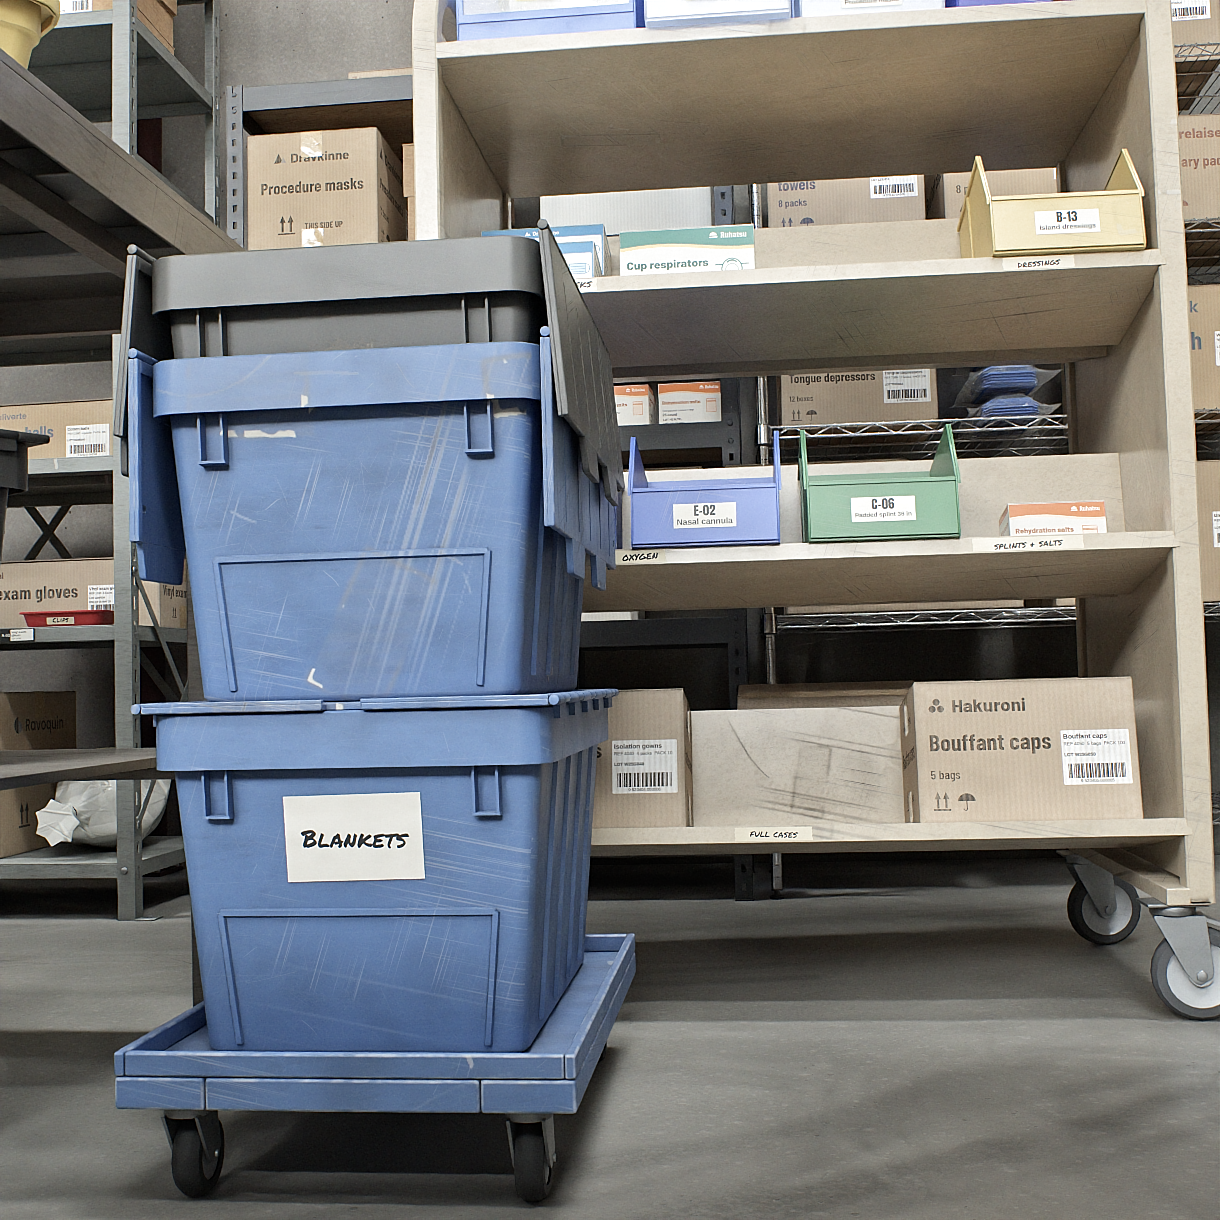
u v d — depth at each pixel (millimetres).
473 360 1325
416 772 1336
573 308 1457
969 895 3046
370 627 1363
